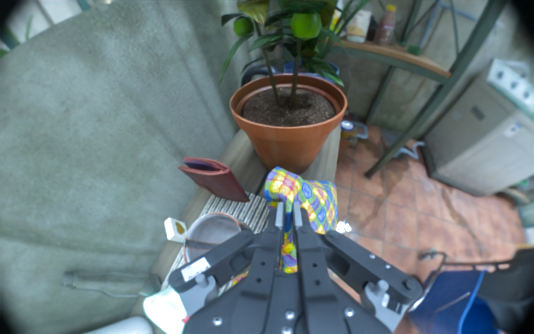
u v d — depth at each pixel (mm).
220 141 347
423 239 536
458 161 466
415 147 873
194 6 128
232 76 295
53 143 56
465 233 429
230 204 264
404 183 772
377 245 608
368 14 232
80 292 73
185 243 133
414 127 412
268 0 67
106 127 108
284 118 180
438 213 583
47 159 52
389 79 694
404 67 277
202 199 284
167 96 174
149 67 128
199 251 155
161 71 147
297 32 75
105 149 114
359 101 1029
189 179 282
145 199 189
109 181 127
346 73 884
